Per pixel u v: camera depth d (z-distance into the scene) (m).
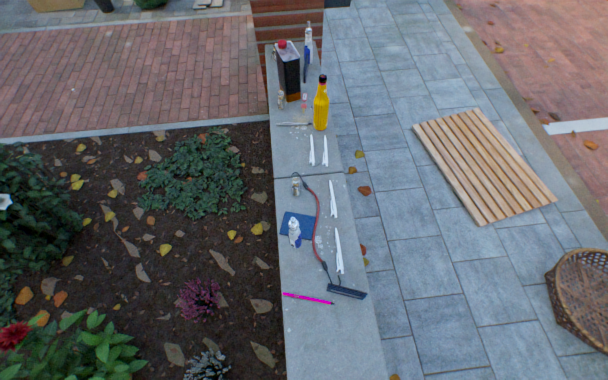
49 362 0.936
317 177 0.955
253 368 1.199
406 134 1.829
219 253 1.454
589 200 1.576
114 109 1.981
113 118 1.937
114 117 1.942
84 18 2.567
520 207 1.532
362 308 0.747
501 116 1.895
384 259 1.422
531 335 1.245
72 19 2.560
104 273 1.410
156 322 1.295
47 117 1.950
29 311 1.325
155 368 1.205
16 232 1.207
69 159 1.769
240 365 1.203
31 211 1.265
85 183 1.679
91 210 1.586
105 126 1.900
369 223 1.522
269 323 1.286
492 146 1.738
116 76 2.160
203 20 2.521
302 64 1.254
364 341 0.709
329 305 0.752
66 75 2.171
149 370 1.201
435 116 1.904
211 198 1.593
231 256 1.443
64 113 1.967
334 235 0.850
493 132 1.777
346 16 2.521
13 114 1.972
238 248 1.463
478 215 1.494
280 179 0.954
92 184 1.675
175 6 2.649
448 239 1.470
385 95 2.011
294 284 0.781
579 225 1.498
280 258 0.818
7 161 1.134
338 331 0.721
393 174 1.676
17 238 1.184
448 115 1.907
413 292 1.342
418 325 1.270
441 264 1.406
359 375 0.673
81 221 1.469
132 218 1.559
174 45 2.342
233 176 1.690
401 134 1.829
